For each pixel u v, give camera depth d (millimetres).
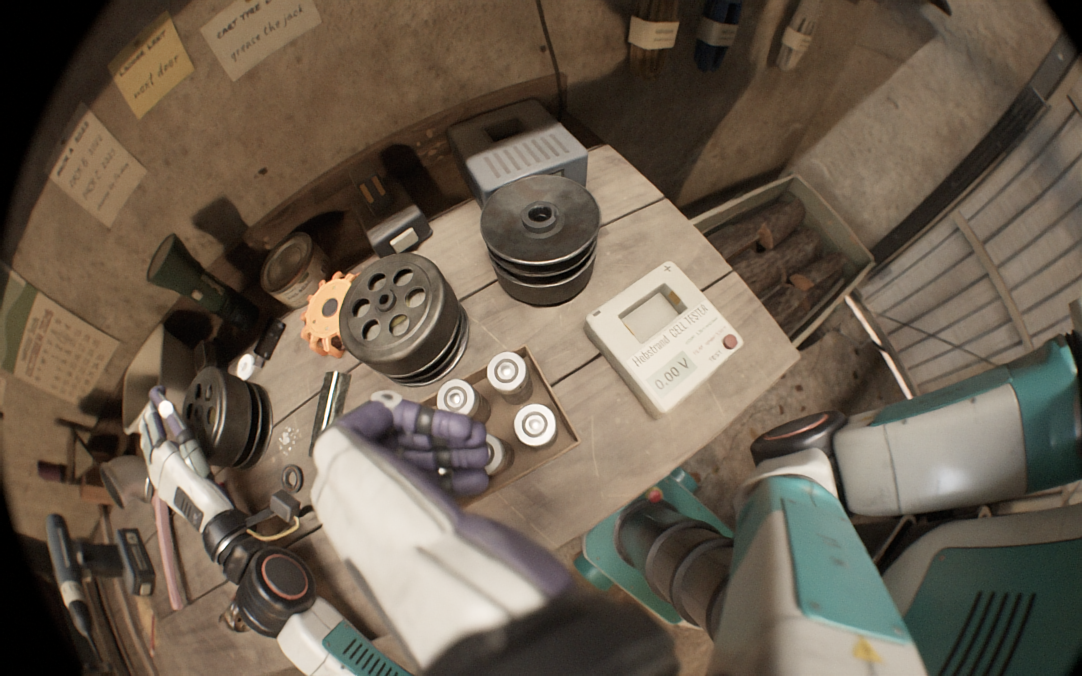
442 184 413
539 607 54
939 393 148
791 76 659
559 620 52
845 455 198
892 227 910
